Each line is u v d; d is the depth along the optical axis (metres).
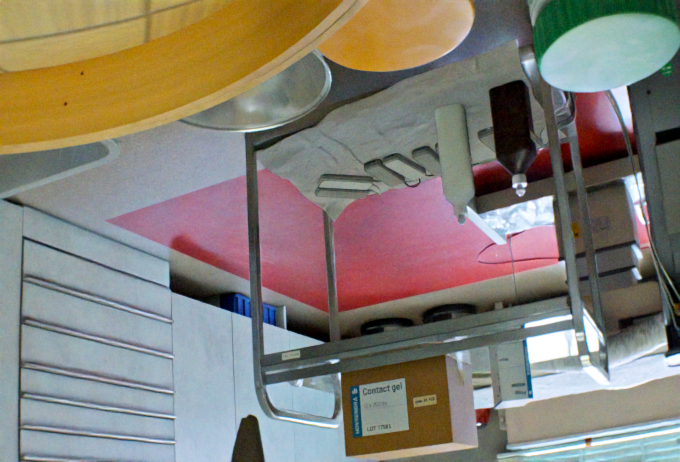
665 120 1.758
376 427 1.977
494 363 1.862
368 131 2.113
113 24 0.207
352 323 5.148
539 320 1.724
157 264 3.608
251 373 4.140
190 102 0.236
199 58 0.238
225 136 2.591
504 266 4.261
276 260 3.824
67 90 0.251
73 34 0.205
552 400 4.698
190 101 0.236
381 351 1.868
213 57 0.235
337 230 3.513
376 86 2.382
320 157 2.239
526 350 1.819
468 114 2.073
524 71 1.897
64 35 0.204
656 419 4.395
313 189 2.431
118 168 2.729
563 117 2.142
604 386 3.138
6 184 0.623
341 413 2.387
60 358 2.958
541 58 0.382
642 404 4.449
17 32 0.192
